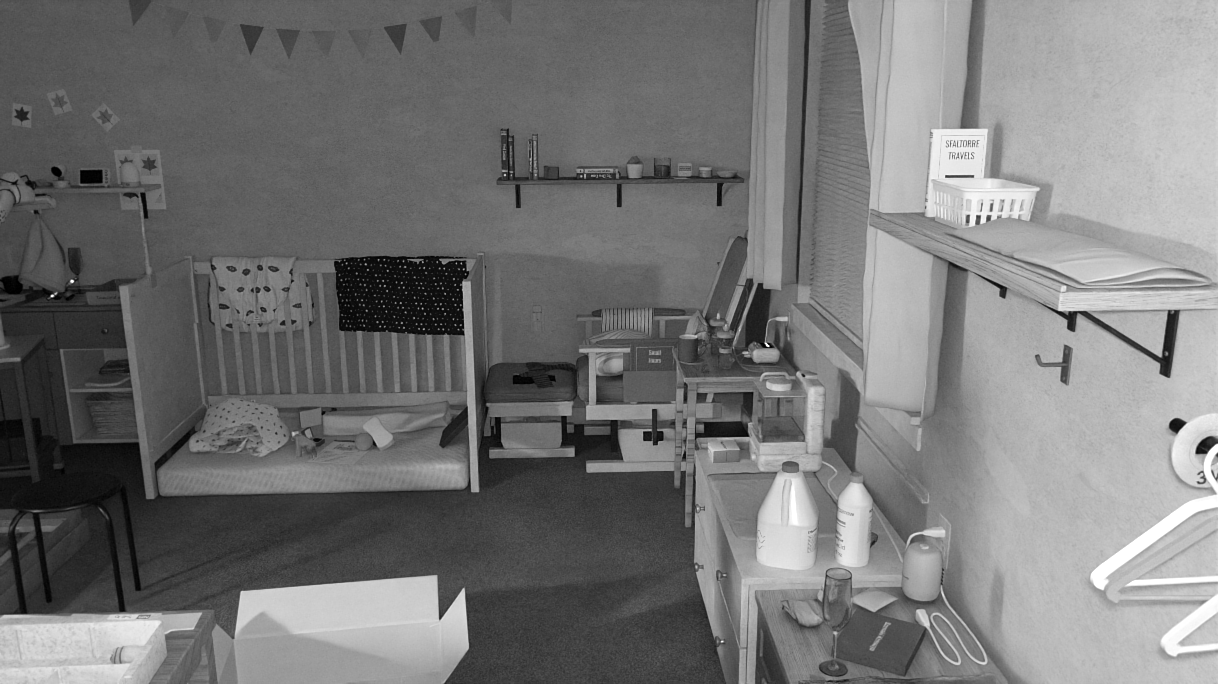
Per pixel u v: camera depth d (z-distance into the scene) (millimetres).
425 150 4795
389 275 4777
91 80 4648
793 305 3895
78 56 4619
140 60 4636
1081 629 1781
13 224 4796
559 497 4251
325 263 4755
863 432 3022
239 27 4619
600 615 3304
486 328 4859
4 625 1698
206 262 4728
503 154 4655
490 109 4761
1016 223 1734
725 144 4851
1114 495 1666
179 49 4631
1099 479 1713
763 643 2369
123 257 4859
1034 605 1960
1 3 4548
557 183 4684
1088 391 1745
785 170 3768
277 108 4716
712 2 4683
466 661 3043
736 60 4754
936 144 2054
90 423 4796
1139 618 1598
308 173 4798
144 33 4607
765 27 3692
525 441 4689
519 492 4305
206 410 4894
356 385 5072
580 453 4758
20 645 1707
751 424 3258
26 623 1704
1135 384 1600
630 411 4416
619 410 4412
